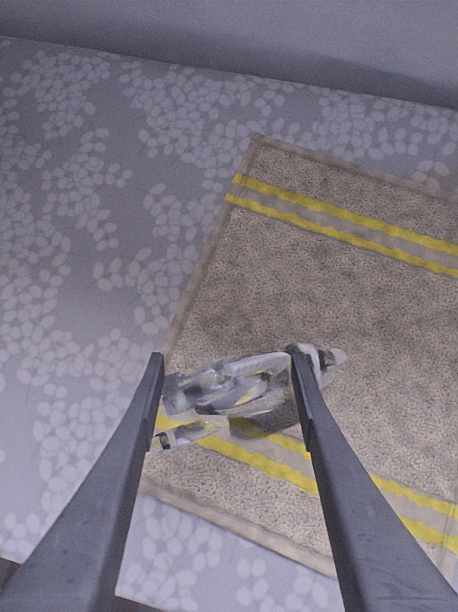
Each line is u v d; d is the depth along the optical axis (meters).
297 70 0.377
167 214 0.322
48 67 0.367
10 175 0.340
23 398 0.291
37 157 0.343
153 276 0.310
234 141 0.336
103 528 0.106
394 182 0.313
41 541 0.103
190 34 0.371
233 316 0.294
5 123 0.354
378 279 0.294
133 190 0.330
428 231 0.302
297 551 0.253
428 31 0.316
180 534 0.263
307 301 0.293
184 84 0.353
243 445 0.270
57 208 0.329
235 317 0.293
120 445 0.132
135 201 0.327
